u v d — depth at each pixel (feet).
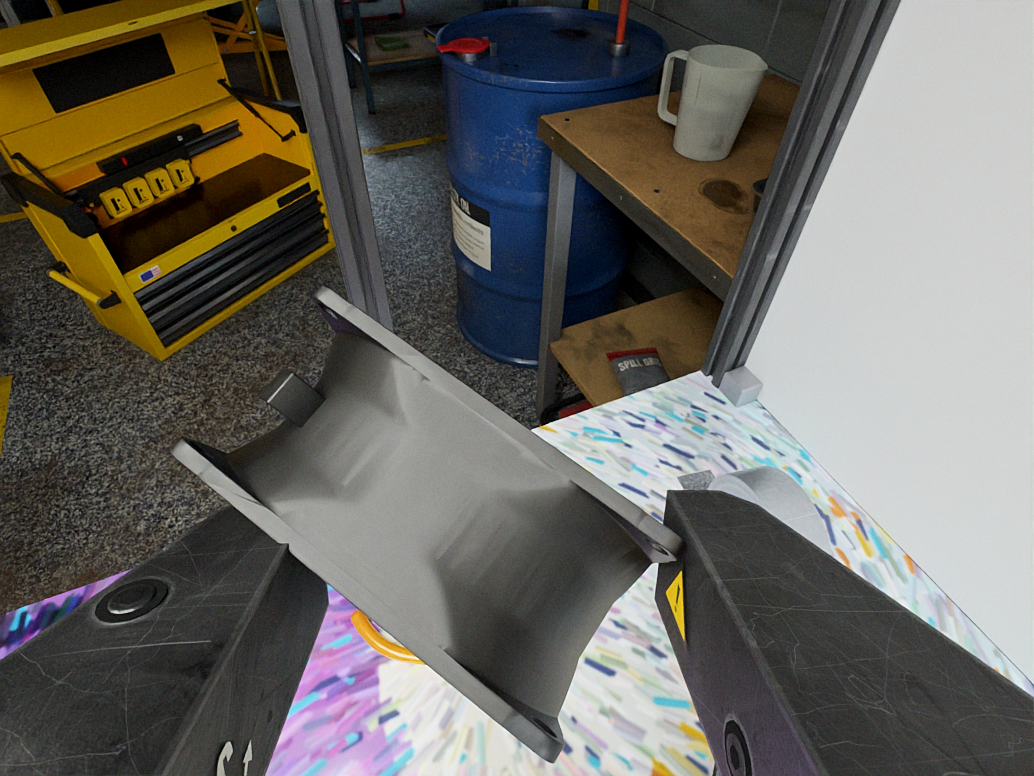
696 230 2.774
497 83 4.163
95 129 5.747
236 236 6.292
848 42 1.243
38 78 5.178
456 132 4.791
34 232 7.722
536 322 5.724
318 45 0.779
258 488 0.313
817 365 1.707
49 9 11.466
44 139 5.424
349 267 1.011
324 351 6.278
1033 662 1.368
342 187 0.925
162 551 0.290
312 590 0.336
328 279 7.151
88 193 5.693
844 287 1.545
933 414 1.418
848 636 0.243
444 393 0.323
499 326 5.893
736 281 1.775
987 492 1.351
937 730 0.203
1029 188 1.105
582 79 4.093
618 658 1.407
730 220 2.843
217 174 6.852
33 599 4.373
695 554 0.302
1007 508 1.320
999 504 1.334
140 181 6.004
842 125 1.392
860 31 1.221
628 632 1.450
